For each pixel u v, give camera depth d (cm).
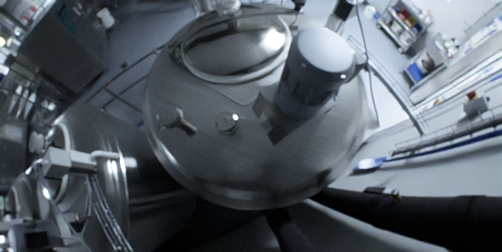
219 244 118.3
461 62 80.1
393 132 117.5
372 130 137.4
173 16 246.7
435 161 40.7
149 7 265.2
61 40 109.8
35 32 69.6
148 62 216.4
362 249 36.0
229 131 45.6
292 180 51.5
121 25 255.5
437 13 119.4
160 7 260.6
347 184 95.8
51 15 75.2
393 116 182.1
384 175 69.7
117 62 222.3
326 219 71.4
